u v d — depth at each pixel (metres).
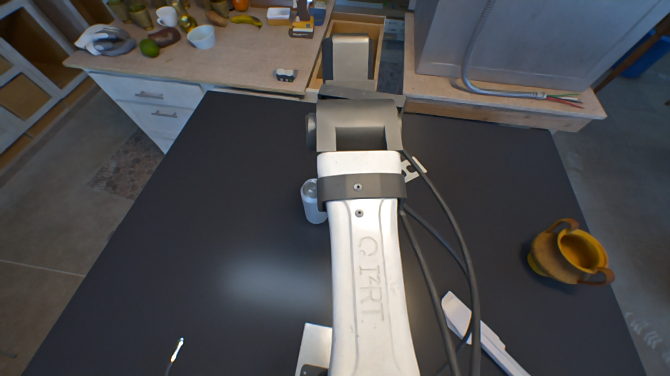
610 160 1.974
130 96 1.195
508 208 0.725
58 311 1.373
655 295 1.456
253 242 0.662
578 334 0.561
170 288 0.600
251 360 0.528
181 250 0.649
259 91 1.061
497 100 0.952
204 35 1.167
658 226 1.684
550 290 0.609
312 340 0.539
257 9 1.330
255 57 1.103
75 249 1.553
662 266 1.544
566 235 0.578
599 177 1.888
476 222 0.700
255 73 1.044
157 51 1.071
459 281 0.617
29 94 1.854
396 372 0.133
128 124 2.111
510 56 0.908
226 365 0.523
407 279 0.618
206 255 0.643
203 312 0.574
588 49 0.847
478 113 1.011
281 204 0.722
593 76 0.919
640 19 0.755
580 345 0.550
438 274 0.625
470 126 0.895
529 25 0.815
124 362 0.524
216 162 0.797
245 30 1.219
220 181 0.760
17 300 1.399
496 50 0.898
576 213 0.719
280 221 0.694
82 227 1.628
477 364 0.150
